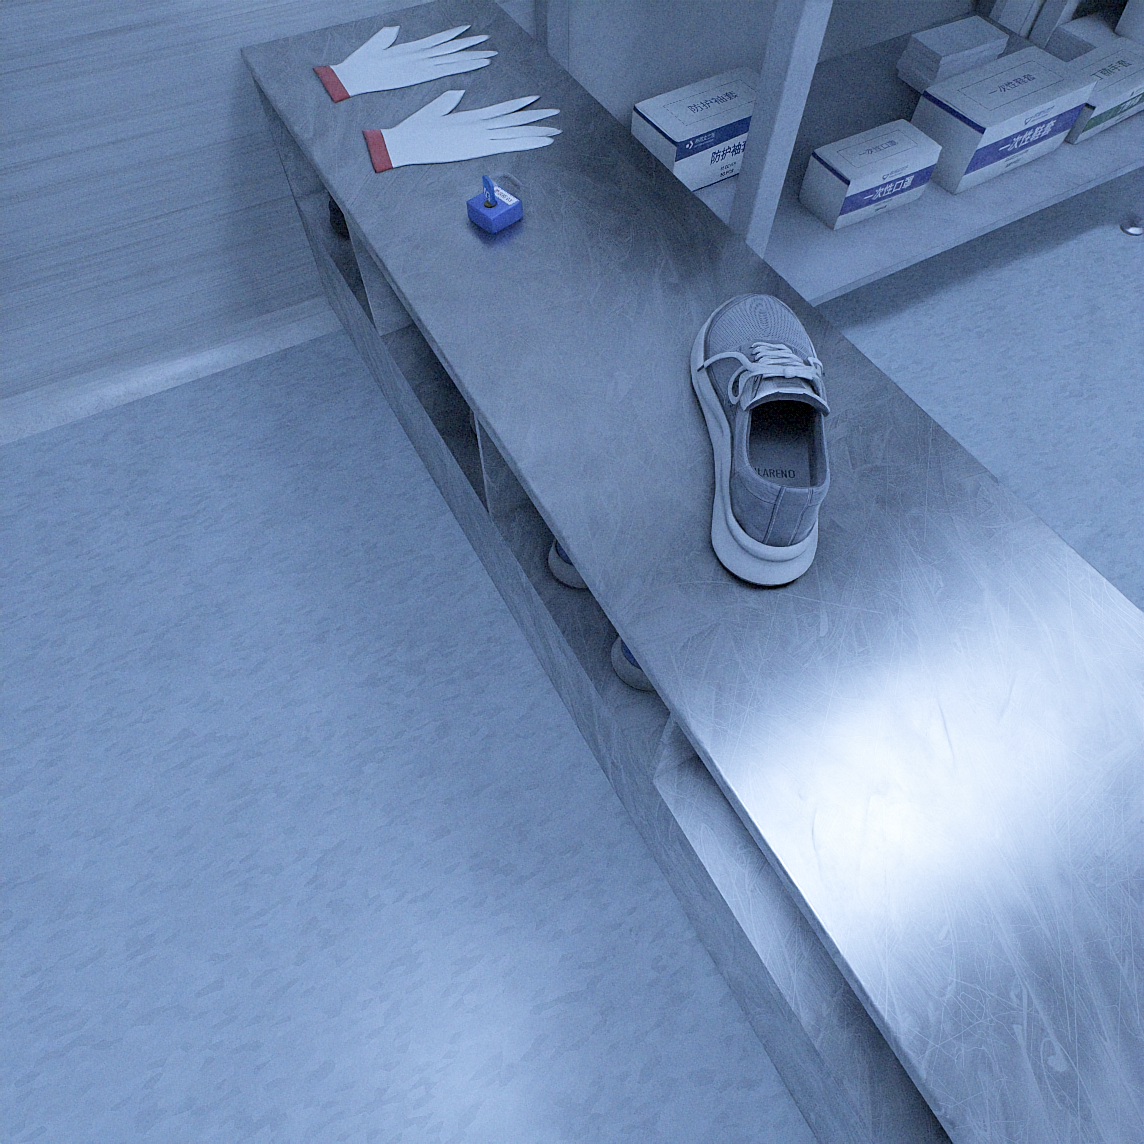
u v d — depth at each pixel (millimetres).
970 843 487
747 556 566
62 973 843
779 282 766
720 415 635
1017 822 494
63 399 1254
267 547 1130
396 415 1199
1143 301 1416
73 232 1080
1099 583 587
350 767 960
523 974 843
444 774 956
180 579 1100
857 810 497
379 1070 798
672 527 612
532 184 849
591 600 809
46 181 1019
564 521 614
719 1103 785
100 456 1216
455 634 1057
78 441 1231
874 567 593
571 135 898
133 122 1015
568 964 848
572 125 909
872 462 647
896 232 1223
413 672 1027
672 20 1286
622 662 736
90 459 1213
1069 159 1323
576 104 932
